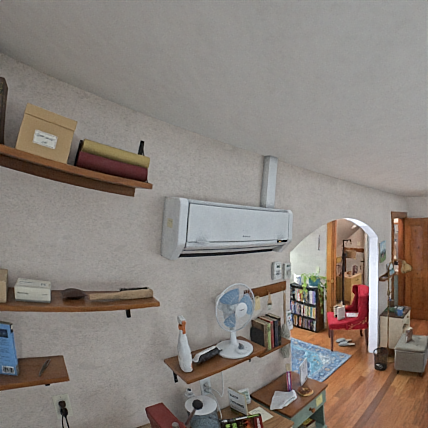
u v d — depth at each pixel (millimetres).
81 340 437
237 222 1181
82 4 315
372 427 1465
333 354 2863
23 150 343
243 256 1379
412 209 4965
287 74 702
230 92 792
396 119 1040
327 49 597
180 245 873
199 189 1184
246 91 791
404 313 3140
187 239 906
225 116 994
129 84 675
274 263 1575
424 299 4204
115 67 567
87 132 673
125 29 432
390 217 4028
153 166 957
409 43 572
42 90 483
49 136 433
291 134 1231
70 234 547
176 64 606
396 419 1567
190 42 525
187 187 1118
